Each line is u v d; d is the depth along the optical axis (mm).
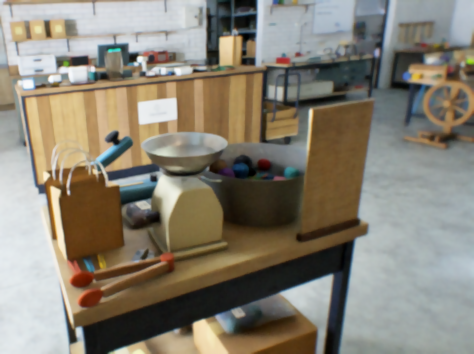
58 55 4867
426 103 4017
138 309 793
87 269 841
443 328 1544
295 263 937
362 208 2596
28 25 4639
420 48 6783
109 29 5016
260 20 5883
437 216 2428
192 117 3525
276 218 959
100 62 3395
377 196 2763
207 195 840
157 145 918
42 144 3072
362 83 8144
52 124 3059
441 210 2501
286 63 5551
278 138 4405
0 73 7214
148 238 956
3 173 3795
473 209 2488
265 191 911
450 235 2205
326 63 5837
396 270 1924
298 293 1802
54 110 3033
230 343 1054
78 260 879
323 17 6239
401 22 6940
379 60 7188
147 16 5159
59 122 3076
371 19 8981
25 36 4508
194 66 3591
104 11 4929
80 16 4832
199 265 830
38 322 1721
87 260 876
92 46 4996
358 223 952
